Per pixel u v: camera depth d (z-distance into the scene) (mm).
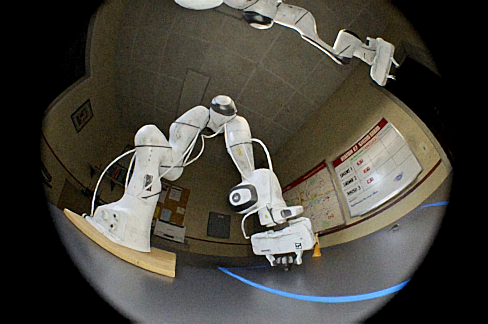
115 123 1647
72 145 538
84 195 625
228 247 1797
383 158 654
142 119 1791
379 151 706
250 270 278
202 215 1972
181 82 1400
